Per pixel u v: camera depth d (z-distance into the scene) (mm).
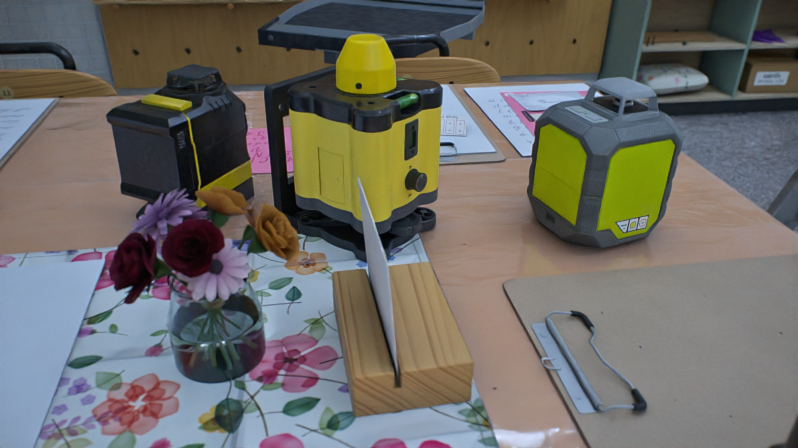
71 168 823
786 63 3271
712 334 544
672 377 497
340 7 1945
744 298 591
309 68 3120
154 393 477
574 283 608
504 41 3215
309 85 621
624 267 640
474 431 449
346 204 628
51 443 435
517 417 463
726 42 3175
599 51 3325
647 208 659
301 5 1869
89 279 596
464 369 455
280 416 459
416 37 1252
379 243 425
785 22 3468
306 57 3091
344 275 546
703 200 772
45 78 1127
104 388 480
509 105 1058
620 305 578
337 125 591
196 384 486
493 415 465
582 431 449
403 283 536
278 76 3114
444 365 450
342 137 594
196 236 426
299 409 465
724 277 621
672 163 642
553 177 667
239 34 2988
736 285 609
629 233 665
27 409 455
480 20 1786
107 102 1048
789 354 523
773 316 568
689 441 442
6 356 502
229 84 3093
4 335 524
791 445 308
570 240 670
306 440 440
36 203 738
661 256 659
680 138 630
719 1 3305
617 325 553
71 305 561
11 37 2885
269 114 646
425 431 449
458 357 456
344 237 672
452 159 857
